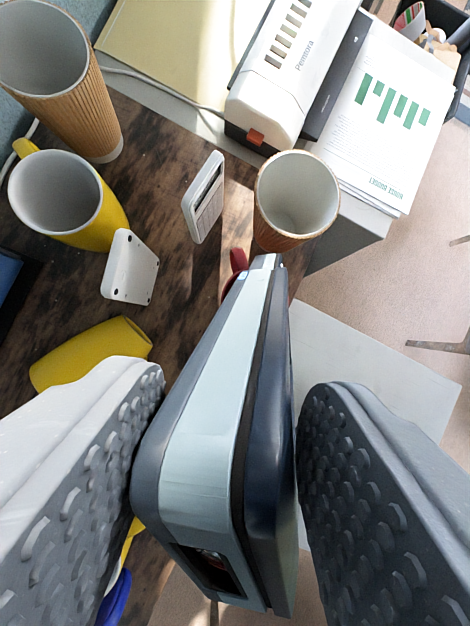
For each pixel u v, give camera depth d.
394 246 1.205
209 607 1.045
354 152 0.390
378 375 0.500
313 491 0.051
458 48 0.751
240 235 0.348
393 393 0.504
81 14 0.325
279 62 0.306
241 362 0.062
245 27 0.373
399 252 1.208
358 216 0.397
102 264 0.321
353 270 1.171
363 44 0.396
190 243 0.338
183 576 1.032
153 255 0.298
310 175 0.271
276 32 0.305
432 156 1.246
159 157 0.334
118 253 0.212
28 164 0.217
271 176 0.269
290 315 0.476
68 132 0.259
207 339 0.075
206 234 0.333
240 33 0.372
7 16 0.216
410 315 1.210
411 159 0.405
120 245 0.212
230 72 0.369
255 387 0.055
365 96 0.395
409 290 1.212
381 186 0.396
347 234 0.439
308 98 0.324
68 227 0.282
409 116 0.406
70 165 0.234
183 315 0.335
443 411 0.520
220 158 0.228
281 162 0.255
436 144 1.251
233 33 0.370
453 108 0.695
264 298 0.100
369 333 1.176
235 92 0.300
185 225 0.337
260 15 0.377
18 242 0.307
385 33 0.410
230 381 0.056
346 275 1.165
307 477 0.056
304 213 0.321
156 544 0.324
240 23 0.372
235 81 0.307
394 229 1.207
